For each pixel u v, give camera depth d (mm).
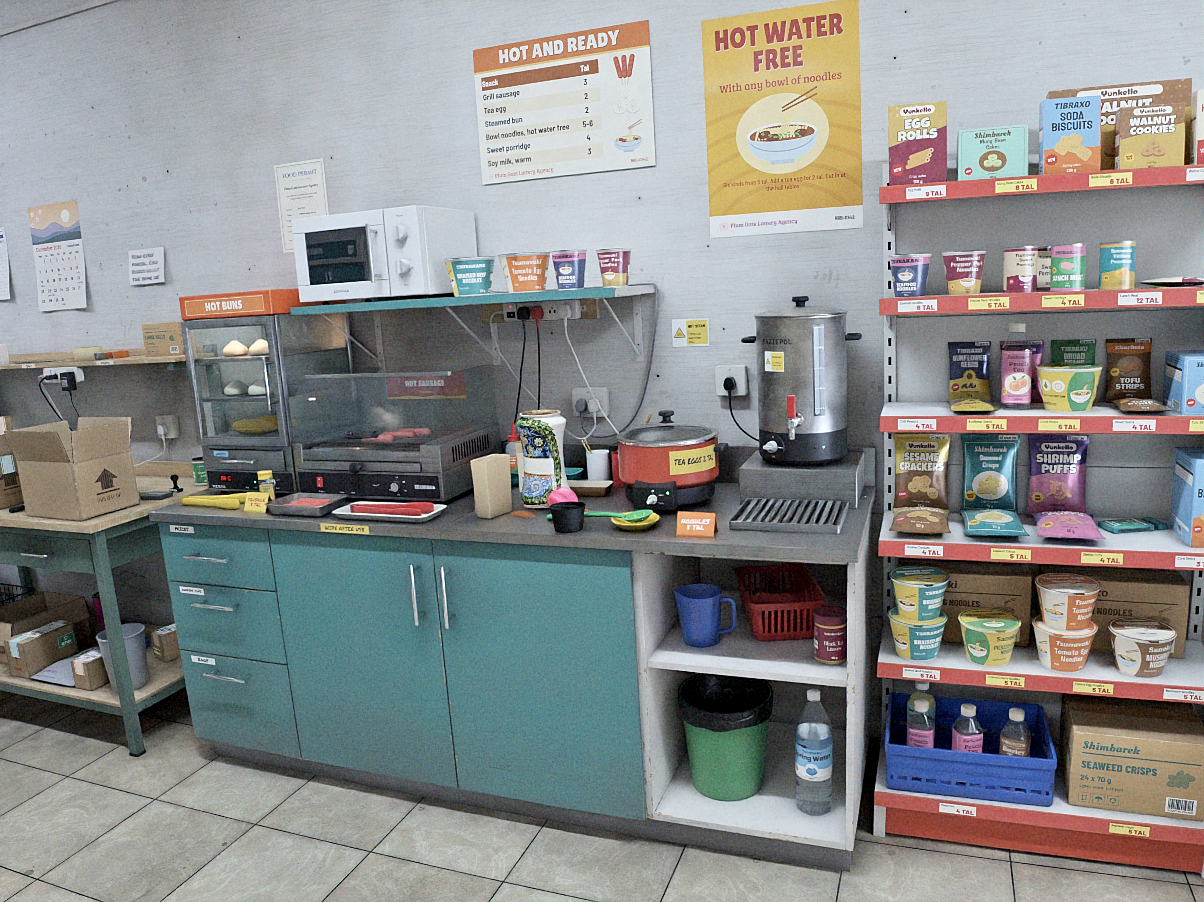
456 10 2552
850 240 2289
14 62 3232
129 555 2815
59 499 2667
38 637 3008
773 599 2435
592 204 2522
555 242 2585
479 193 2641
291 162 2861
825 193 2287
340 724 2475
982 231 2133
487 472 2233
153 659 3115
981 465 2198
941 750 2092
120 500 2767
